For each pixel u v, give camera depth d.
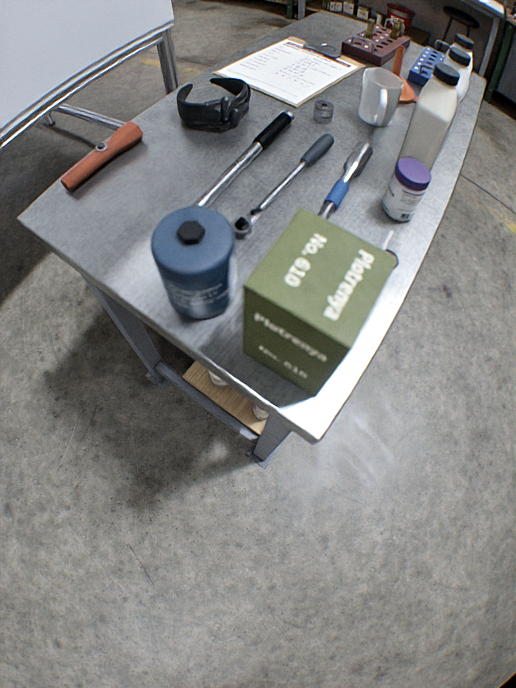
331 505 1.165
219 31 2.614
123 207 0.588
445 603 0.909
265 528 1.165
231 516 1.197
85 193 0.614
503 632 0.742
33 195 1.946
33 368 1.511
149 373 1.440
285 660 0.934
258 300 0.323
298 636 0.973
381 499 1.143
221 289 0.434
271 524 1.168
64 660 0.992
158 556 1.163
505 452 1.107
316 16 0.879
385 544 1.071
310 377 0.388
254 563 1.117
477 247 1.493
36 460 1.350
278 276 0.317
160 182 0.601
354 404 1.299
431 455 1.172
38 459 1.351
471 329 1.340
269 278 0.317
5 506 1.281
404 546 1.053
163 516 1.222
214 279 0.407
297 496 1.196
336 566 1.069
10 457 1.364
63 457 1.346
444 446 1.175
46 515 1.257
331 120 0.624
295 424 0.424
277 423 0.628
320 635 0.961
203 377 1.217
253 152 0.581
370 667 0.855
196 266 0.387
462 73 0.404
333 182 0.563
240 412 1.157
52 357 1.521
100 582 1.135
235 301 0.496
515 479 1.049
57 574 1.156
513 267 1.423
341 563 1.071
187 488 1.255
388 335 1.386
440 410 1.234
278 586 1.070
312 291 0.307
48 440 1.379
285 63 0.730
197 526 1.195
